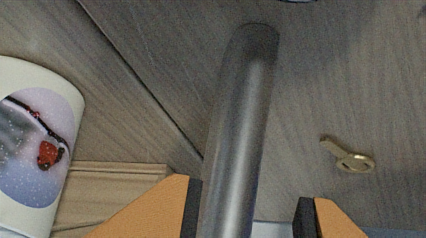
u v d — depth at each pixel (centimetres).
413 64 29.3
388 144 37.6
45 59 35.2
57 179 35.5
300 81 32.5
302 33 28.6
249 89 26.9
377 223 51.4
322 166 42.4
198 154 45.0
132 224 7.3
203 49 31.3
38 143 34.2
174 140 42.7
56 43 33.3
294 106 35.2
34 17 31.3
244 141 25.9
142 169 47.4
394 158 39.2
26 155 33.6
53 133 35.2
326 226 8.0
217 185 25.2
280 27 28.4
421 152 37.8
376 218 50.3
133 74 35.6
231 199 24.8
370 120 35.2
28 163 33.5
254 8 27.4
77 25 31.3
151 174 47.3
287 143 39.9
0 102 33.9
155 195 8.0
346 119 35.5
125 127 42.1
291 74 32.0
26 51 34.7
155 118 39.9
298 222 8.4
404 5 25.5
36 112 34.5
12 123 33.6
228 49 29.9
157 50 32.1
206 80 34.2
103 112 40.5
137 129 42.1
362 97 33.0
